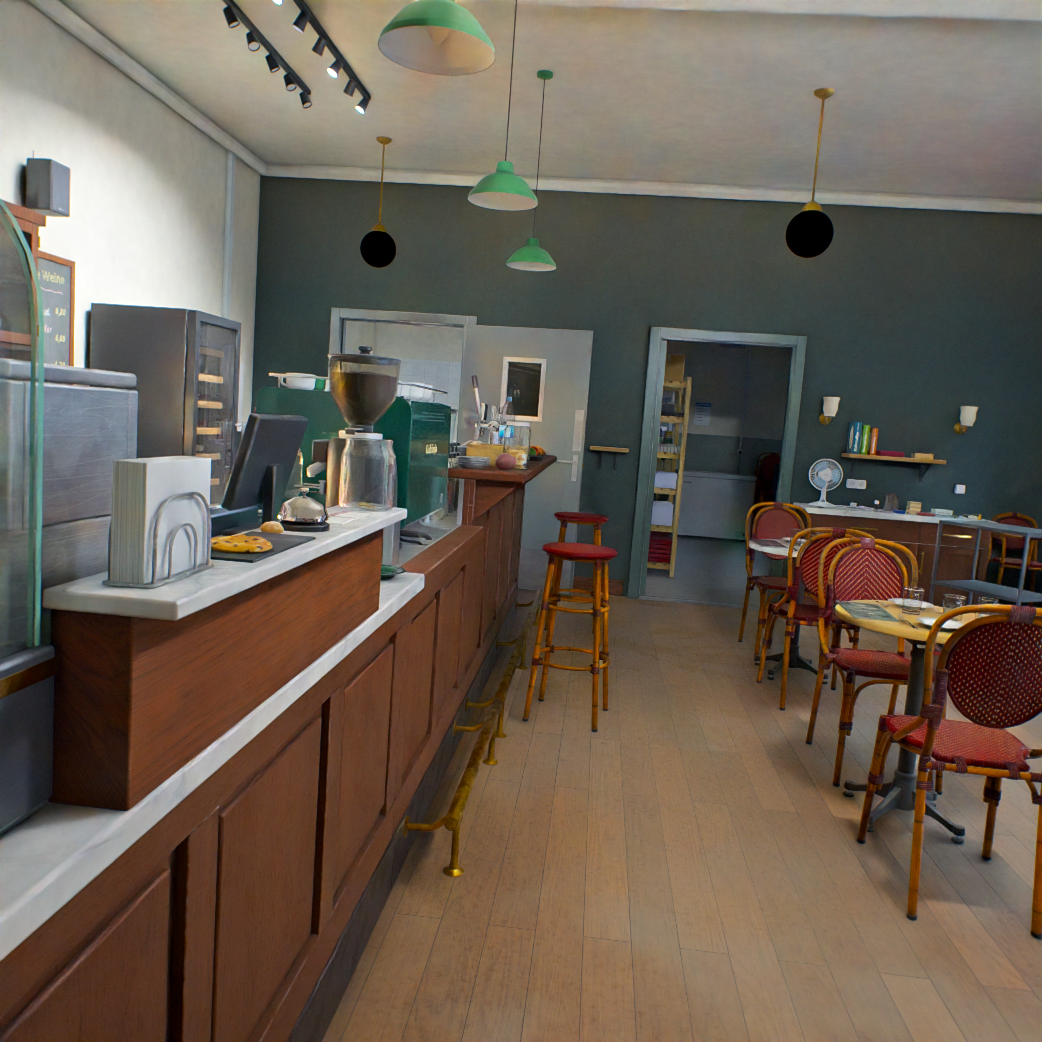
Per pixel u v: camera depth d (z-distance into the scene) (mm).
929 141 5385
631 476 6985
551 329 6747
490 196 3594
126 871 978
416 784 2740
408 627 2420
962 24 3895
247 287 6951
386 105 5450
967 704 2466
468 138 5973
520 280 6912
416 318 7005
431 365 10769
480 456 3842
